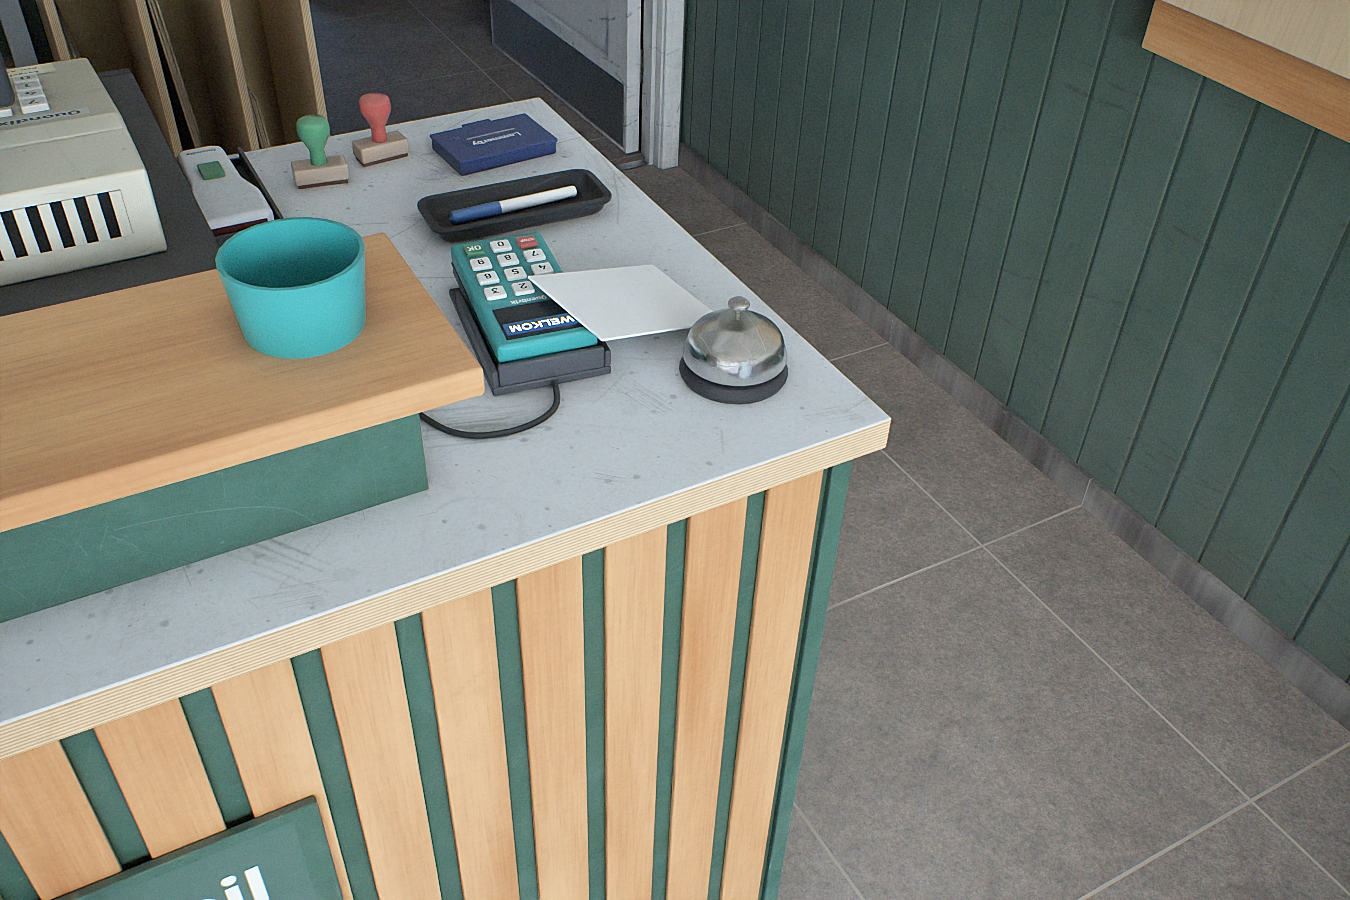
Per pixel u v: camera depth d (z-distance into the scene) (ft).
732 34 9.326
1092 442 7.112
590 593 3.002
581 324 3.020
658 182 10.429
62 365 2.229
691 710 3.513
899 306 8.425
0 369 2.213
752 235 9.760
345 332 2.287
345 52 12.471
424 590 2.533
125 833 2.692
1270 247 5.677
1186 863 5.434
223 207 3.445
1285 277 5.649
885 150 8.053
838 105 8.375
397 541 2.595
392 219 3.686
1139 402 6.691
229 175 3.597
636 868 3.915
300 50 7.397
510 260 3.234
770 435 2.919
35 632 2.366
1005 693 6.162
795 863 5.373
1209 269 6.016
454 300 3.280
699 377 3.028
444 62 12.346
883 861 5.394
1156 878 5.371
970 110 7.214
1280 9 4.941
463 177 3.915
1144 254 6.360
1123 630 6.525
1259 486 6.131
